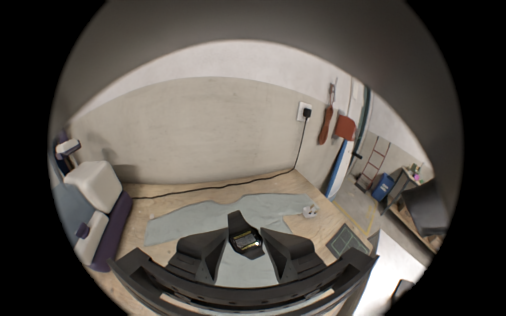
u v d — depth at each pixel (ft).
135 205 0.459
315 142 1.749
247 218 0.830
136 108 0.488
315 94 1.274
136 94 0.427
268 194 1.151
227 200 1.007
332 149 2.246
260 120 1.141
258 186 1.271
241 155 1.247
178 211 0.705
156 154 0.794
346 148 2.415
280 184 1.335
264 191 1.199
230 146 1.140
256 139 1.230
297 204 1.013
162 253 0.249
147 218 0.445
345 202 3.503
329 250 0.430
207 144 1.023
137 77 0.350
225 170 1.252
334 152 2.398
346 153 2.540
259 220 0.822
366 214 2.329
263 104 1.069
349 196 3.822
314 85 1.196
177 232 0.502
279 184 1.334
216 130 1.000
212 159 1.119
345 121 1.601
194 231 0.582
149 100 0.550
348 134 1.571
